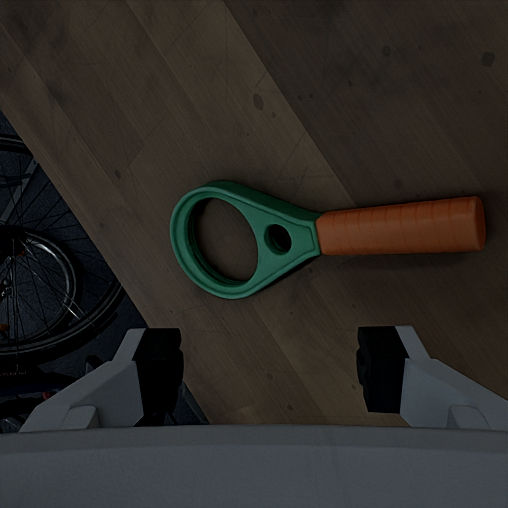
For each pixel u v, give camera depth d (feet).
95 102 0.853
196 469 0.255
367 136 0.584
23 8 0.871
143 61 0.753
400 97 0.547
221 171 0.740
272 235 0.709
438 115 0.531
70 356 7.099
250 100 0.663
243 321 0.834
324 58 0.582
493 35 0.481
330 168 0.628
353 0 0.542
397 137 0.564
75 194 0.993
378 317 0.668
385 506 0.234
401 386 0.397
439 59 0.513
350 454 0.261
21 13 0.879
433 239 0.533
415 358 0.383
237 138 0.699
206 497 0.241
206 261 0.835
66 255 5.972
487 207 0.536
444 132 0.533
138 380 0.400
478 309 0.583
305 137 0.633
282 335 0.790
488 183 0.527
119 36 0.764
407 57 0.529
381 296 0.652
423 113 0.539
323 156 0.627
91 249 5.776
